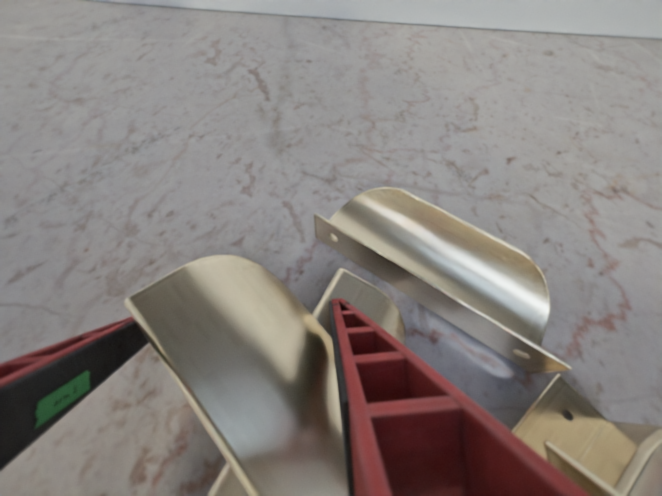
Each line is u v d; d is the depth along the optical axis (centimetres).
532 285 13.2
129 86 22.1
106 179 17.4
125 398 11.5
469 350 12.7
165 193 16.9
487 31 27.7
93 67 23.3
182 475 10.4
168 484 10.2
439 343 12.9
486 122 20.8
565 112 21.5
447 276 14.2
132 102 21.2
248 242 15.3
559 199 17.2
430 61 24.8
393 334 11.5
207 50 25.0
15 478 10.3
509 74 24.0
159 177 17.5
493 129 20.4
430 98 22.1
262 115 20.7
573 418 11.4
